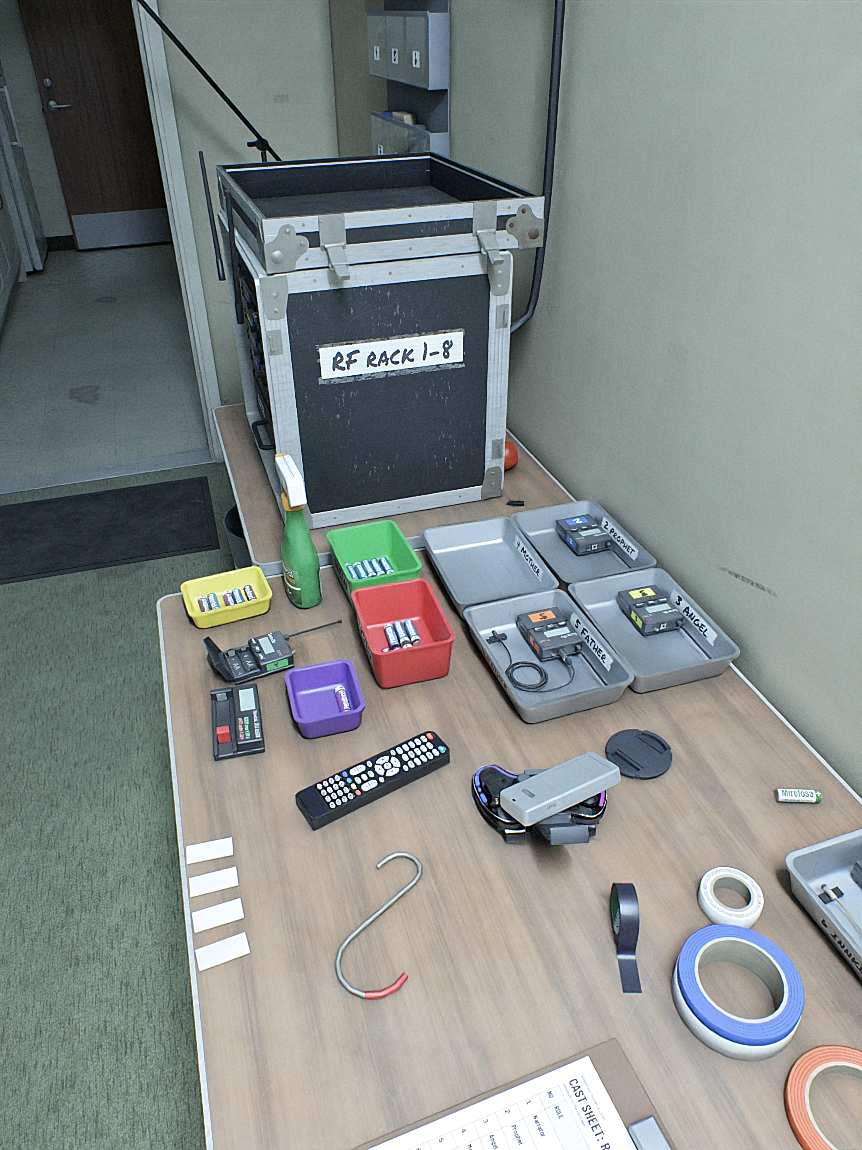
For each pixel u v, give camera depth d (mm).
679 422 1199
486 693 1128
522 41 1439
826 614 981
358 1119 698
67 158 5936
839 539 938
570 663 1142
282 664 1159
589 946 824
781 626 1064
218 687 1145
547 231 1483
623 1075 720
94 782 1973
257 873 898
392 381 1380
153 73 2578
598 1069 725
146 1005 1529
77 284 5543
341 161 1658
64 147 5895
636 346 1271
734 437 1085
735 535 1122
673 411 1208
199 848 924
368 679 1154
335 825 950
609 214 1275
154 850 1811
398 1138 682
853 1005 771
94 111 5842
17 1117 1375
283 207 1568
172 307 5084
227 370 3164
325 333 1301
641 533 1363
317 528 1488
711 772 1007
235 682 1141
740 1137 683
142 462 3348
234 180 1454
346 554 1372
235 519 2402
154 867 1775
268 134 2777
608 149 1243
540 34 1374
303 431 1379
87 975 1578
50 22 5497
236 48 2620
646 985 790
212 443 3330
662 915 851
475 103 1680
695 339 1126
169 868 1773
